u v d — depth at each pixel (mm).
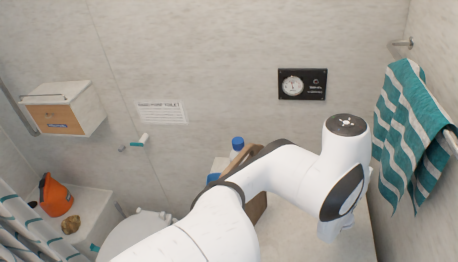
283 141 479
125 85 951
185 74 875
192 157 1133
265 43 757
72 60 920
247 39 759
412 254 557
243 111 928
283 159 444
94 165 1329
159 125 1049
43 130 1001
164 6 737
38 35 873
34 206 1399
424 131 401
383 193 569
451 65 436
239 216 290
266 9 694
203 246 240
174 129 1047
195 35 780
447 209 435
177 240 241
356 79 771
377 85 769
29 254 893
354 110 840
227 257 241
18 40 902
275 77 821
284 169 435
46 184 1300
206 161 1133
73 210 1371
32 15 823
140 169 1265
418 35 570
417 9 566
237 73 837
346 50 722
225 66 829
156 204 1449
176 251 230
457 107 419
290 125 929
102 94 1000
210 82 877
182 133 1053
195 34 778
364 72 752
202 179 1219
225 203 313
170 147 1120
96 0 756
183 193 1323
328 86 805
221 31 758
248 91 873
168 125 1039
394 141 529
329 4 653
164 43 815
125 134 1123
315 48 737
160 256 223
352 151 397
